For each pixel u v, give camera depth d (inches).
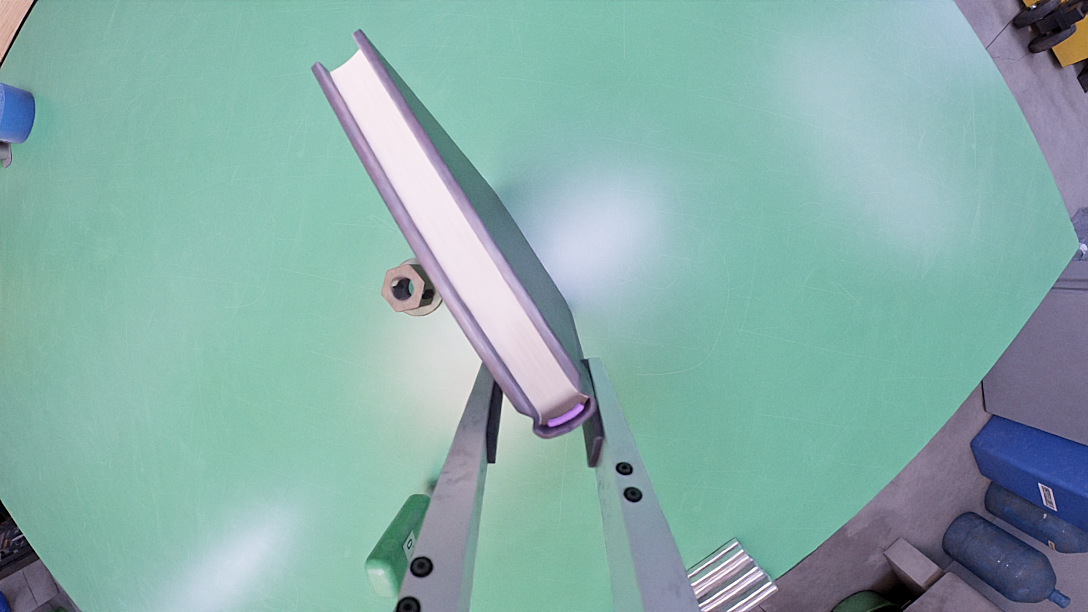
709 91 9.97
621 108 10.15
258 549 12.34
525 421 11.17
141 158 10.78
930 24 9.14
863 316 10.45
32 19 10.19
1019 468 34.86
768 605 48.05
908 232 10.08
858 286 10.36
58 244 11.38
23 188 11.18
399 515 9.13
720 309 10.63
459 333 10.97
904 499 45.42
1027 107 37.64
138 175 10.86
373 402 11.31
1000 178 9.61
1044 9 30.62
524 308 2.90
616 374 10.93
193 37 10.20
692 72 9.93
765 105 9.92
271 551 12.30
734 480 11.16
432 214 2.98
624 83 10.06
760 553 11.45
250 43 10.20
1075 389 27.98
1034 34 35.92
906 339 10.46
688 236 10.46
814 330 10.57
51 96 10.62
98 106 10.60
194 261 11.11
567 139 10.31
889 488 45.29
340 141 10.51
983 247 9.94
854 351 10.58
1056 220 9.59
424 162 2.94
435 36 10.07
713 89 9.96
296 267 10.97
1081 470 27.37
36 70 10.49
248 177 10.72
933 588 35.28
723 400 10.90
